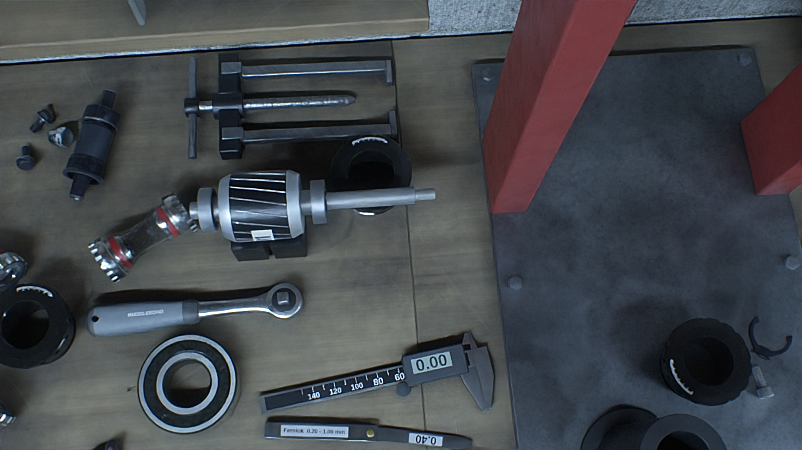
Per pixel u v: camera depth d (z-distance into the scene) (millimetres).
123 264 728
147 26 497
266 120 806
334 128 791
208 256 762
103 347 735
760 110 755
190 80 799
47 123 801
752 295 748
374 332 743
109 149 794
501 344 742
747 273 754
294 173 709
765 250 761
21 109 806
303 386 727
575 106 545
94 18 499
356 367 733
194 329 741
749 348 732
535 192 775
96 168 758
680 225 767
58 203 776
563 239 761
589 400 716
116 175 786
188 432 691
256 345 738
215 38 503
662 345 732
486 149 762
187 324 742
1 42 492
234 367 709
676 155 789
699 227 767
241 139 777
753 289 749
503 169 677
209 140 799
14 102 808
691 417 585
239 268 759
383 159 768
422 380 716
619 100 807
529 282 748
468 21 824
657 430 582
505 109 647
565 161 785
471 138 804
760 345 732
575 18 435
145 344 736
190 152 776
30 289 709
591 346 731
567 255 756
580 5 423
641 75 816
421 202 783
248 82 819
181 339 715
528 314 739
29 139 796
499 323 748
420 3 506
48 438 709
